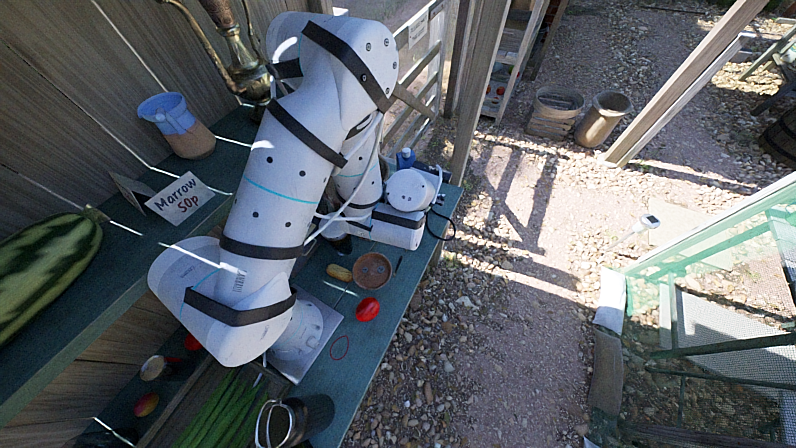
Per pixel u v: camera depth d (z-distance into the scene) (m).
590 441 1.209
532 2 2.154
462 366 1.390
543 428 1.230
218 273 0.365
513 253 1.754
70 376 0.554
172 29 0.490
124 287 0.385
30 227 0.352
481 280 1.665
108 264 0.416
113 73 0.443
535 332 1.465
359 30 0.278
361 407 1.292
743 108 2.513
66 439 0.593
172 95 0.491
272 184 0.306
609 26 3.623
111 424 0.623
